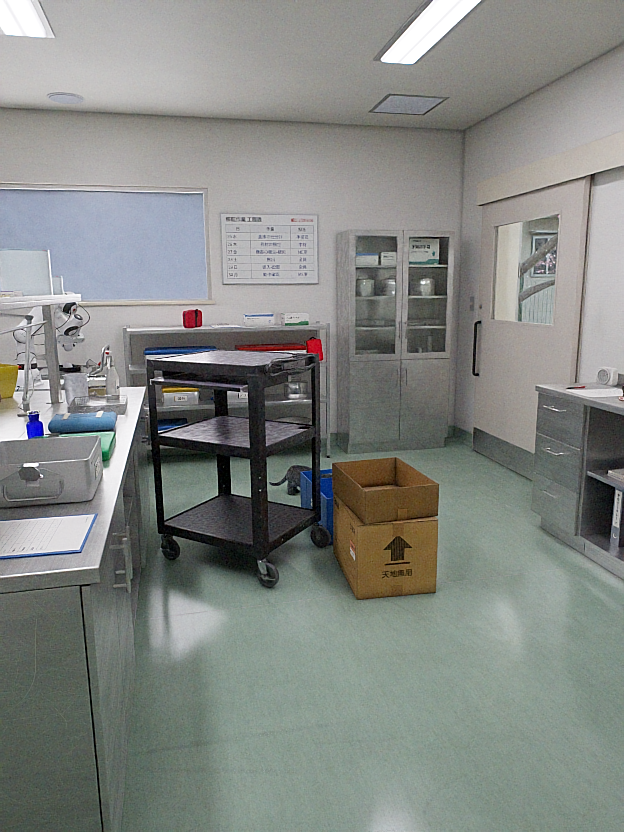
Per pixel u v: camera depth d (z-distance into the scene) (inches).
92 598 48.82
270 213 198.46
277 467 191.35
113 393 121.36
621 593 110.67
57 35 127.40
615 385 132.33
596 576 117.25
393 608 106.31
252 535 113.18
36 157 181.32
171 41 131.08
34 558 49.49
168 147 188.65
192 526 124.07
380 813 64.81
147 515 130.02
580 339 153.89
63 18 119.51
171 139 188.41
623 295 138.98
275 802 66.34
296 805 65.93
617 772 69.95
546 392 130.60
